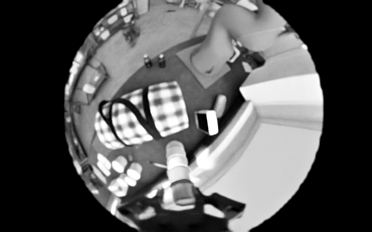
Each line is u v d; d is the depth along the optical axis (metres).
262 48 0.149
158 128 0.236
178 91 0.251
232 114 0.467
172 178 0.189
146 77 0.384
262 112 0.386
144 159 0.388
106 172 0.252
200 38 0.468
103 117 0.148
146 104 0.210
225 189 0.245
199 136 0.486
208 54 0.327
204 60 0.371
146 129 0.216
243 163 0.307
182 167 0.240
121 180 0.248
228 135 0.359
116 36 0.713
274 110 0.291
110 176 0.264
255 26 0.083
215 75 0.493
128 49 0.961
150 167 0.398
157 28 1.089
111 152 0.308
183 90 0.449
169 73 0.422
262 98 0.329
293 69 0.104
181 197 0.116
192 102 0.467
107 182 0.222
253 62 0.668
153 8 0.833
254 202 0.091
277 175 0.113
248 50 0.643
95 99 0.779
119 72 0.969
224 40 0.233
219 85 0.517
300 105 0.114
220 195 0.061
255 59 0.682
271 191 0.077
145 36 1.038
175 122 0.254
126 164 0.343
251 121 0.413
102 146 0.255
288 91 0.161
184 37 1.301
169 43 1.222
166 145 0.430
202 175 0.328
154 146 0.409
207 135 0.490
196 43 0.461
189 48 0.436
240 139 0.388
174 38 1.241
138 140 0.235
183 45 0.435
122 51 0.915
